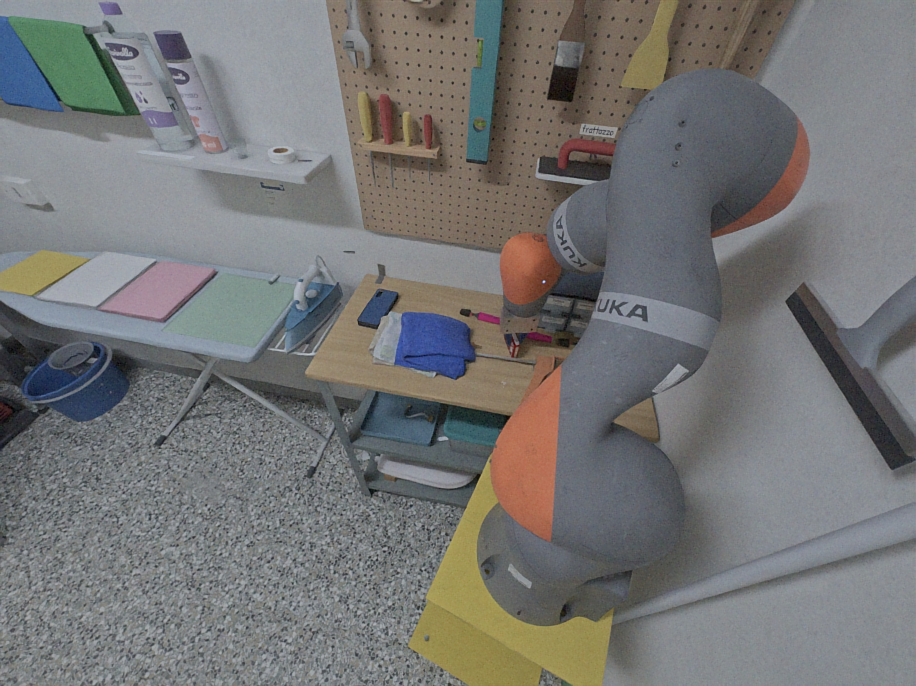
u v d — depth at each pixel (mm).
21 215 1368
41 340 2062
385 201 1029
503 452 454
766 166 366
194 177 1111
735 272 719
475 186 951
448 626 1345
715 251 803
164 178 1133
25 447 1726
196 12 805
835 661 413
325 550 1501
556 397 428
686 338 381
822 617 436
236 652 1276
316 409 1945
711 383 734
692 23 661
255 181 1083
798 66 642
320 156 964
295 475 1704
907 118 438
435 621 1353
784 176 376
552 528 417
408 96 829
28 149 1148
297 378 1857
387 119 840
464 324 1066
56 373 1800
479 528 769
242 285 1243
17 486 1607
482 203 981
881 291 433
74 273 1212
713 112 346
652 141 363
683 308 377
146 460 1714
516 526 588
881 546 336
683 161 354
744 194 386
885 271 433
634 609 740
